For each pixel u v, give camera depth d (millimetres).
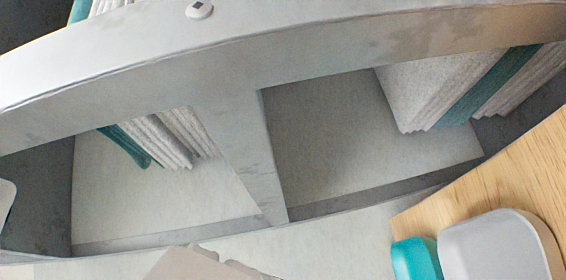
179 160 387
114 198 536
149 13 96
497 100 386
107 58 89
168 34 91
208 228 503
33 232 403
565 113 127
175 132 332
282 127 578
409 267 408
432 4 91
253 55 98
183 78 101
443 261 266
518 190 177
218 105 125
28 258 484
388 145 551
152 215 520
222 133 149
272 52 99
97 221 519
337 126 572
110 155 574
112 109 106
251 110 135
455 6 92
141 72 92
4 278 469
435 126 427
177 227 510
